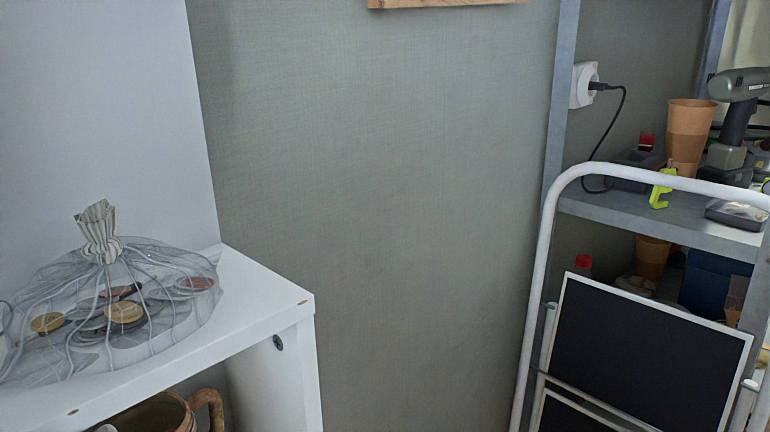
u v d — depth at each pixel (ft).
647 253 4.554
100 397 1.038
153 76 1.408
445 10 2.397
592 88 3.382
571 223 4.002
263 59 1.814
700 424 2.976
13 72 1.191
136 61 1.368
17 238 1.282
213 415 1.694
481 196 3.015
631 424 3.848
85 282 1.422
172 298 1.325
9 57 1.179
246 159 1.869
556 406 3.655
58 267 1.364
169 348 1.175
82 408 1.018
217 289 1.410
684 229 2.867
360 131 2.221
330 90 2.053
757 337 2.759
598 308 3.307
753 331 2.764
